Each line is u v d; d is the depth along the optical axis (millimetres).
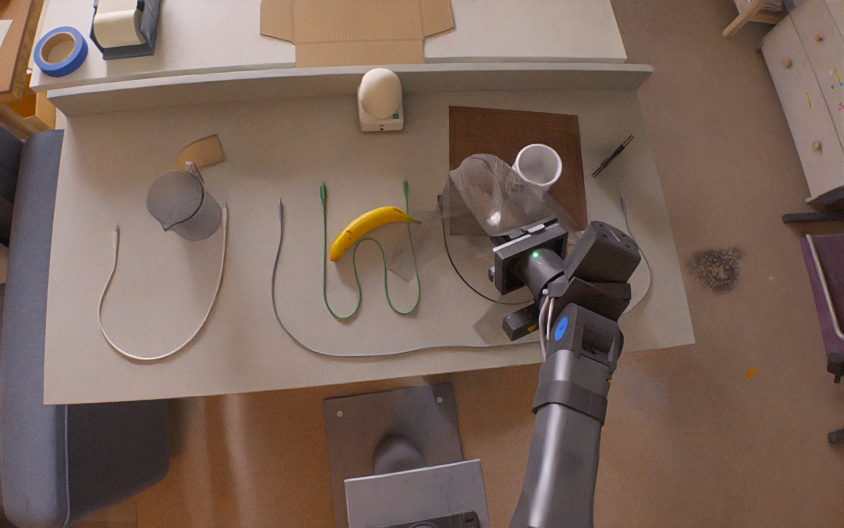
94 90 786
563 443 380
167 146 846
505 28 980
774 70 1886
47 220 910
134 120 853
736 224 1765
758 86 1952
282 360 777
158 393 744
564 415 396
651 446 1528
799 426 1593
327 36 930
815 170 1744
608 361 435
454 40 960
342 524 1374
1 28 875
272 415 1443
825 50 1604
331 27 937
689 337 854
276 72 825
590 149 928
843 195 1489
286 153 865
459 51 954
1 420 812
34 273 884
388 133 894
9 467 790
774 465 1549
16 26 880
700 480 1514
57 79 859
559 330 482
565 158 916
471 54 955
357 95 869
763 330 1669
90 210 804
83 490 866
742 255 1735
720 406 1583
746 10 1832
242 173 847
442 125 909
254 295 798
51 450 811
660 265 883
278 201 841
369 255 833
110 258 788
